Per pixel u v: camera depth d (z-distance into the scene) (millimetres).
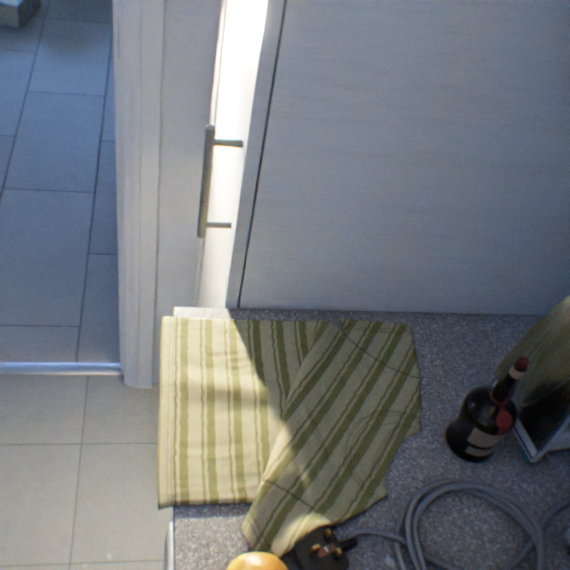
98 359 2016
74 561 1628
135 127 1371
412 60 756
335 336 974
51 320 2088
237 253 937
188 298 1750
